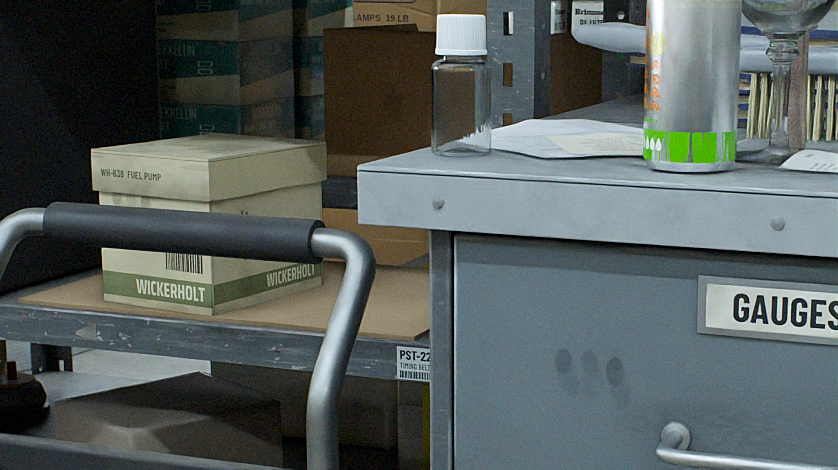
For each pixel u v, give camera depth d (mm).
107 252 1350
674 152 848
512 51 1163
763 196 804
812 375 825
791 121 968
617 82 1454
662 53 843
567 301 862
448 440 906
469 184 855
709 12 833
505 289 873
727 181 828
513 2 1156
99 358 4110
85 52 1476
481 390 889
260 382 1806
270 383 1802
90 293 1391
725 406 843
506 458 891
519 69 1164
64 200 1463
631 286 848
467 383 891
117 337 1325
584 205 836
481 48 898
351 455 1739
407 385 1665
